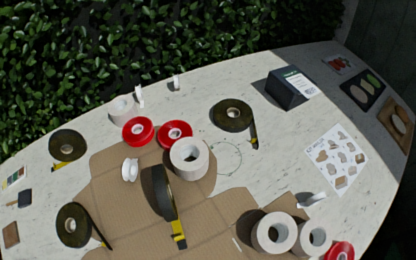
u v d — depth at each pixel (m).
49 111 0.489
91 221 0.309
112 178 0.385
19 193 0.318
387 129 0.465
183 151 0.391
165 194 0.267
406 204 0.665
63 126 0.482
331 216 0.324
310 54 0.741
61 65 0.421
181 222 0.334
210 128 0.473
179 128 0.444
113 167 0.402
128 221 0.330
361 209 0.320
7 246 0.210
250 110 0.484
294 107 0.512
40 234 0.277
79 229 0.289
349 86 0.604
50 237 0.280
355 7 0.655
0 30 0.183
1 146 0.384
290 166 0.406
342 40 0.882
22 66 0.304
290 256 0.282
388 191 0.333
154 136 0.455
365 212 0.313
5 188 0.320
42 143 0.442
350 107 0.533
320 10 0.761
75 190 0.363
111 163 0.408
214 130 0.469
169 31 0.550
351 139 0.448
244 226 0.328
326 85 0.599
